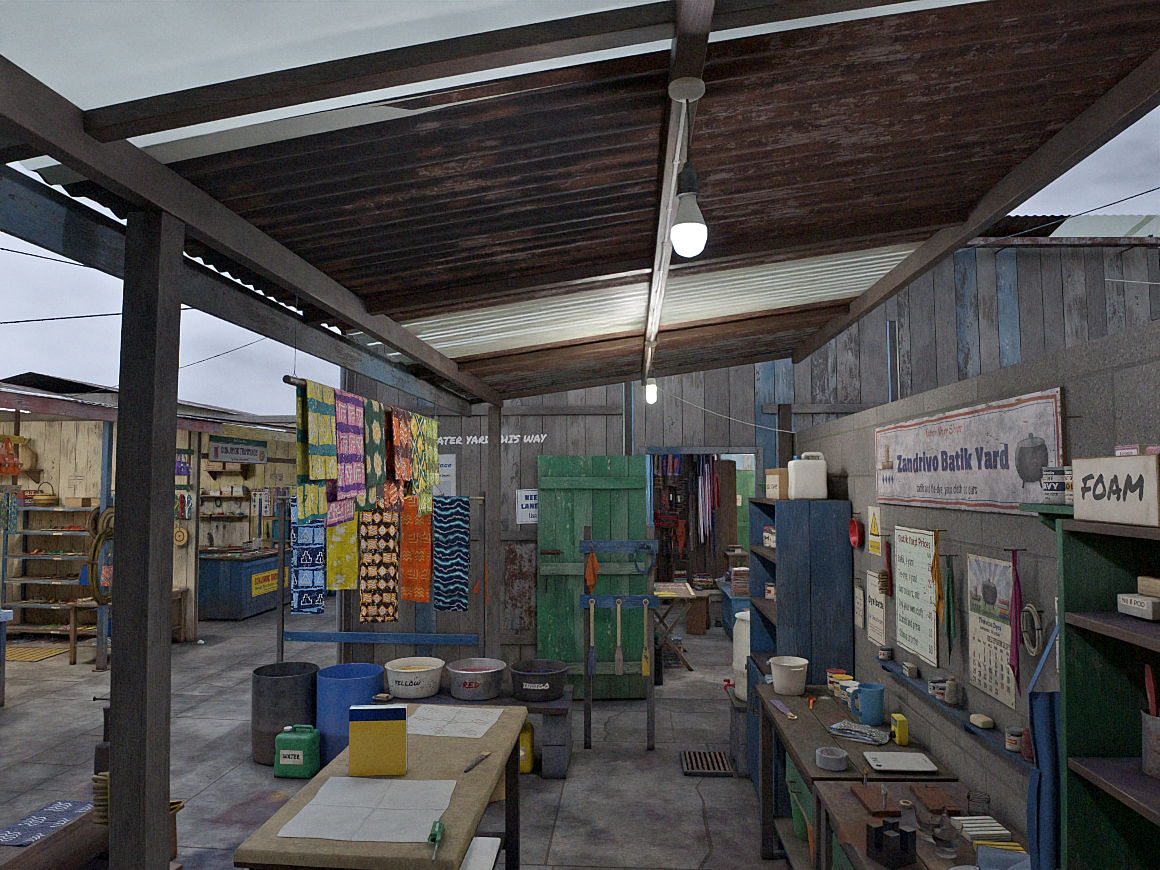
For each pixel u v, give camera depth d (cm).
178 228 152.5
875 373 643.0
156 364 145.5
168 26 108.9
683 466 1196.3
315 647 832.6
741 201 219.0
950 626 253.6
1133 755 140.5
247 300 225.7
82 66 115.6
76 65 115.4
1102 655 142.1
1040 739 147.8
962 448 248.5
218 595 983.1
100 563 720.1
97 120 123.7
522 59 122.8
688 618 913.0
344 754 286.6
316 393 220.7
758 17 119.7
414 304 262.0
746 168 196.4
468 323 320.2
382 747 266.8
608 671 631.6
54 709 589.6
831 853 241.7
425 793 250.4
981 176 227.2
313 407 217.9
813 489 384.4
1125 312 631.7
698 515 1164.7
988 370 636.6
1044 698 148.1
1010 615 211.1
